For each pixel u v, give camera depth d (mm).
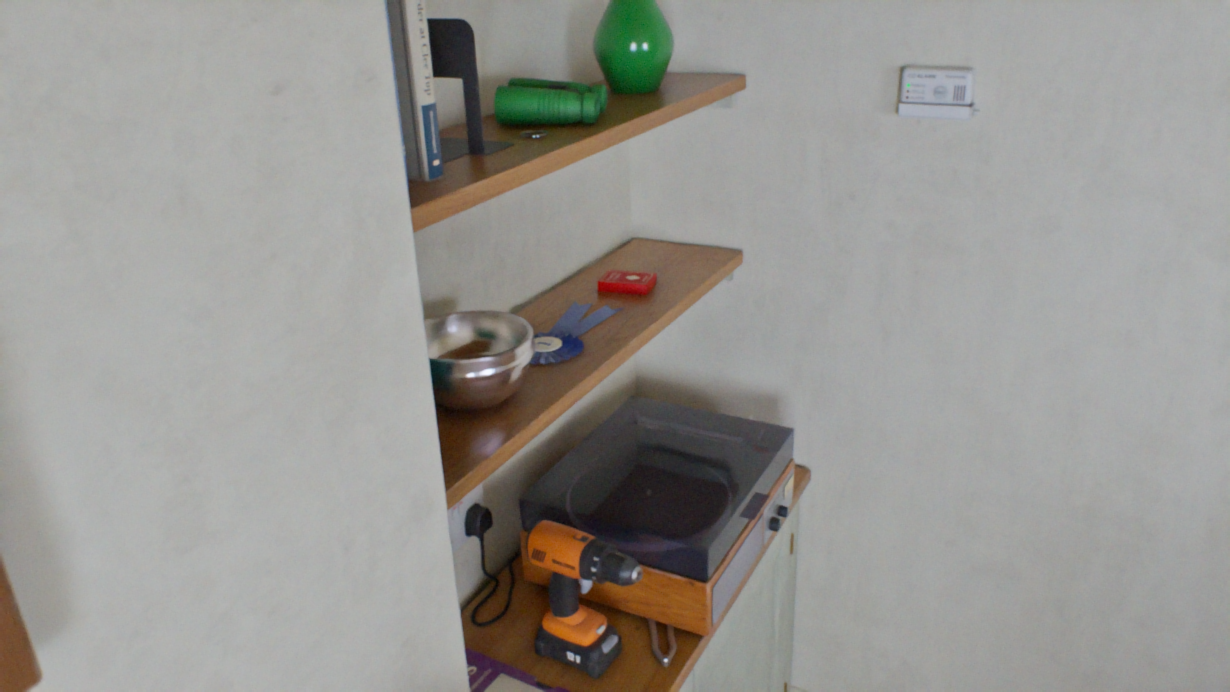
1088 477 1755
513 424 1266
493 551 1730
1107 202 1573
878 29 1643
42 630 516
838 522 2046
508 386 1285
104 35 495
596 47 1582
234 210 586
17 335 479
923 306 1785
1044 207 1622
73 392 511
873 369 1879
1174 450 1666
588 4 1726
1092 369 1682
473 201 1075
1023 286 1686
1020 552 1873
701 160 1889
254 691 665
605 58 1573
